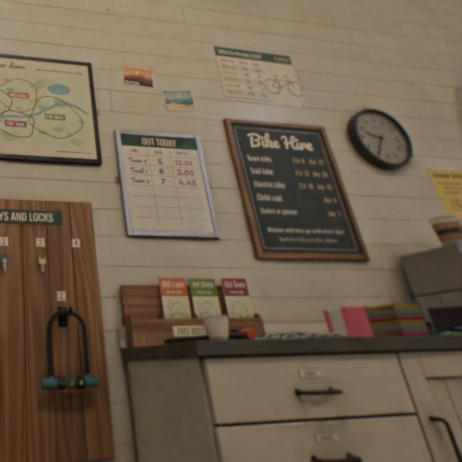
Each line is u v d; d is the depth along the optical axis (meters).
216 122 2.052
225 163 1.966
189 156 1.926
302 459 1.067
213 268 1.746
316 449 1.082
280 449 1.066
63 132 1.853
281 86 2.225
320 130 2.137
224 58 2.229
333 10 2.559
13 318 1.505
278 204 1.915
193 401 1.142
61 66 1.994
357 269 1.875
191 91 2.100
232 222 1.850
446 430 1.173
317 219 1.922
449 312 1.544
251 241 1.829
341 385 1.161
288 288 1.774
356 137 2.130
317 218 1.924
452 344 1.261
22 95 1.890
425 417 1.169
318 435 1.095
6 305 1.518
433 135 2.294
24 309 1.525
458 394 1.221
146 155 1.886
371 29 2.555
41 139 1.819
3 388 1.412
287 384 1.134
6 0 2.112
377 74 2.405
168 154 1.909
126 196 1.781
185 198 1.836
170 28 2.246
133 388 1.463
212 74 2.171
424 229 2.029
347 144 2.153
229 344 1.137
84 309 1.564
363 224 1.975
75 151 1.827
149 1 2.297
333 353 1.213
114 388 1.495
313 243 1.868
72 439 1.391
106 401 1.455
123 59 2.101
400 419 1.154
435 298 1.753
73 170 1.806
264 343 1.156
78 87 1.964
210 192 1.866
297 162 2.030
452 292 1.698
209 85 2.138
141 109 2.000
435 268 1.760
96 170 1.826
